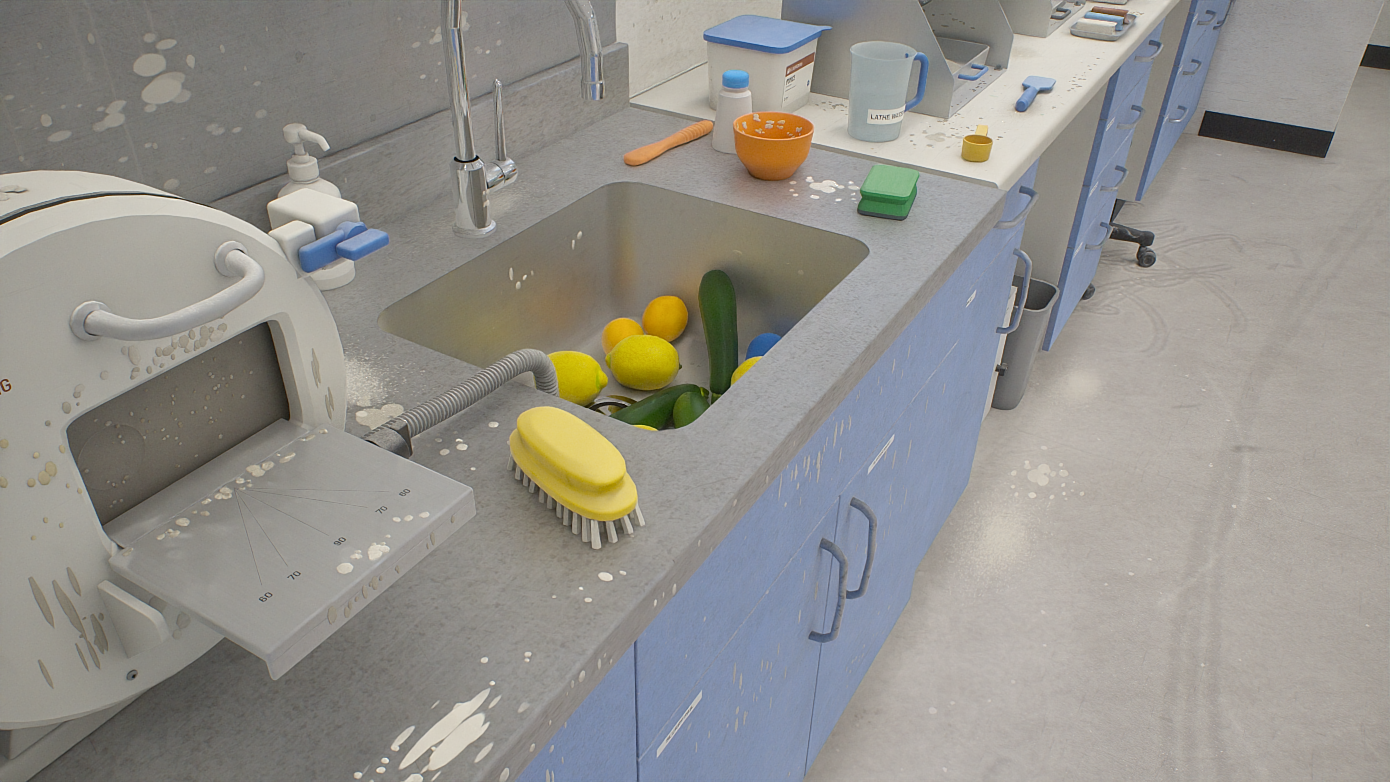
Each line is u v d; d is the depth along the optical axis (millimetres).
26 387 511
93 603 582
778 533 1069
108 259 527
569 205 1338
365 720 659
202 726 654
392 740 647
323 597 554
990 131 1596
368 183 1229
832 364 1025
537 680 688
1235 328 2910
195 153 1046
